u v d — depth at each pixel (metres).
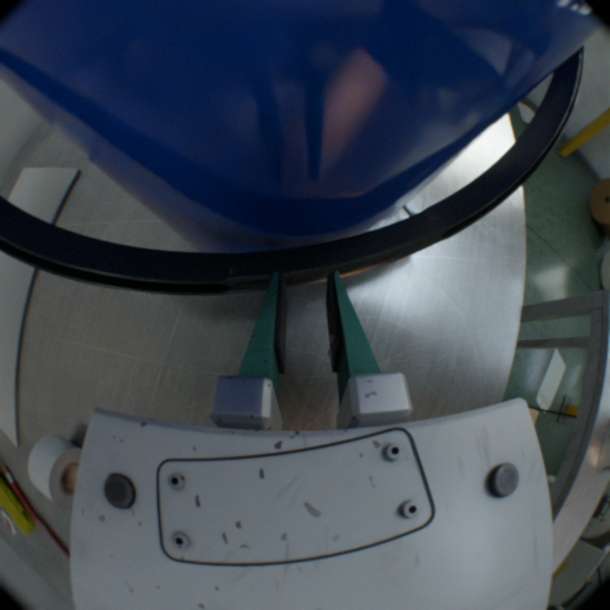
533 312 0.357
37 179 0.156
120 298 0.153
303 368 0.155
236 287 0.099
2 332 0.133
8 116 0.111
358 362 0.064
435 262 0.170
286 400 0.152
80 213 0.158
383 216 0.112
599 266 1.248
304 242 0.117
